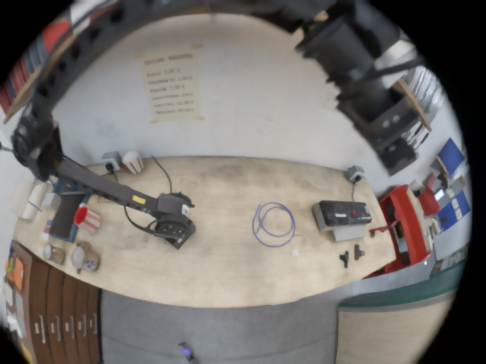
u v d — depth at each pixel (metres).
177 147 0.641
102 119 0.438
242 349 0.839
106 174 0.584
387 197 0.830
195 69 0.337
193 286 0.392
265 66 0.322
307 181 0.629
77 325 0.494
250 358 0.786
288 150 0.648
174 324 0.936
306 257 0.445
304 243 0.472
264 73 0.345
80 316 0.571
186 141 0.614
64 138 0.444
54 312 0.340
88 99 0.331
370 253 0.438
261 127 0.548
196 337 0.890
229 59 0.310
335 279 0.396
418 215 0.558
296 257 0.446
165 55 0.277
